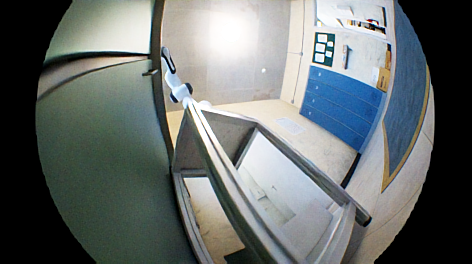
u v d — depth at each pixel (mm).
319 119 2327
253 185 3087
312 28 2234
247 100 3336
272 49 2956
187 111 443
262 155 2416
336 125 1962
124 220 67
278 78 3492
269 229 118
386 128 504
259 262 82
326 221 197
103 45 74
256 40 2652
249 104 3204
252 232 110
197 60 2313
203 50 2269
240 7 2082
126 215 77
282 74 3496
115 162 103
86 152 51
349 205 191
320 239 140
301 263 60
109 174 81
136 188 140
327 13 2365
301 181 1540
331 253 64
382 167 287
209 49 2312
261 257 87
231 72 2775
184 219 336
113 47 103
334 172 1253
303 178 1501
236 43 2493
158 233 130
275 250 85
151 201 180
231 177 204
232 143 668
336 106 1916
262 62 3011
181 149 495
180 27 1832
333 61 2063
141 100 283
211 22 2039
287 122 2465
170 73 908
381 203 119
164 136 629
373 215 118
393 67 556
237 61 2712
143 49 284
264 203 2584
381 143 512
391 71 699
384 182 181
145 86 337
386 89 931
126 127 165
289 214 2042
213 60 2463
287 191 1858
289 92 3507
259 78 3194
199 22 1940
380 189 187
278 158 1973
